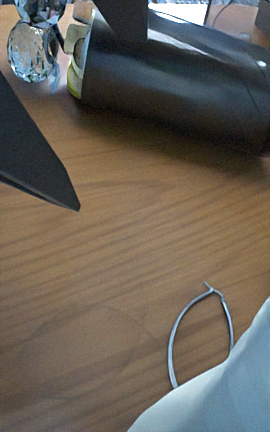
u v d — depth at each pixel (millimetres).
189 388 121
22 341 223
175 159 347
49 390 213
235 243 313
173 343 251
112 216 294
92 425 209
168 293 271
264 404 88
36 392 210
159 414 118
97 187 305
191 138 369
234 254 307
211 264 295
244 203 341
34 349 223
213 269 293
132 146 341
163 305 265
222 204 333
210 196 334
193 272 287
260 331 90
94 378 224
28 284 244
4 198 274
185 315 265
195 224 313
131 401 223
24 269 249
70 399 213
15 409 202
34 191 101
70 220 281
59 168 102
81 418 210
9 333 224
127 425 215
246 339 97
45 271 253
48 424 203
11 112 80
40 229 269
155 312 260
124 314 253
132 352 240
